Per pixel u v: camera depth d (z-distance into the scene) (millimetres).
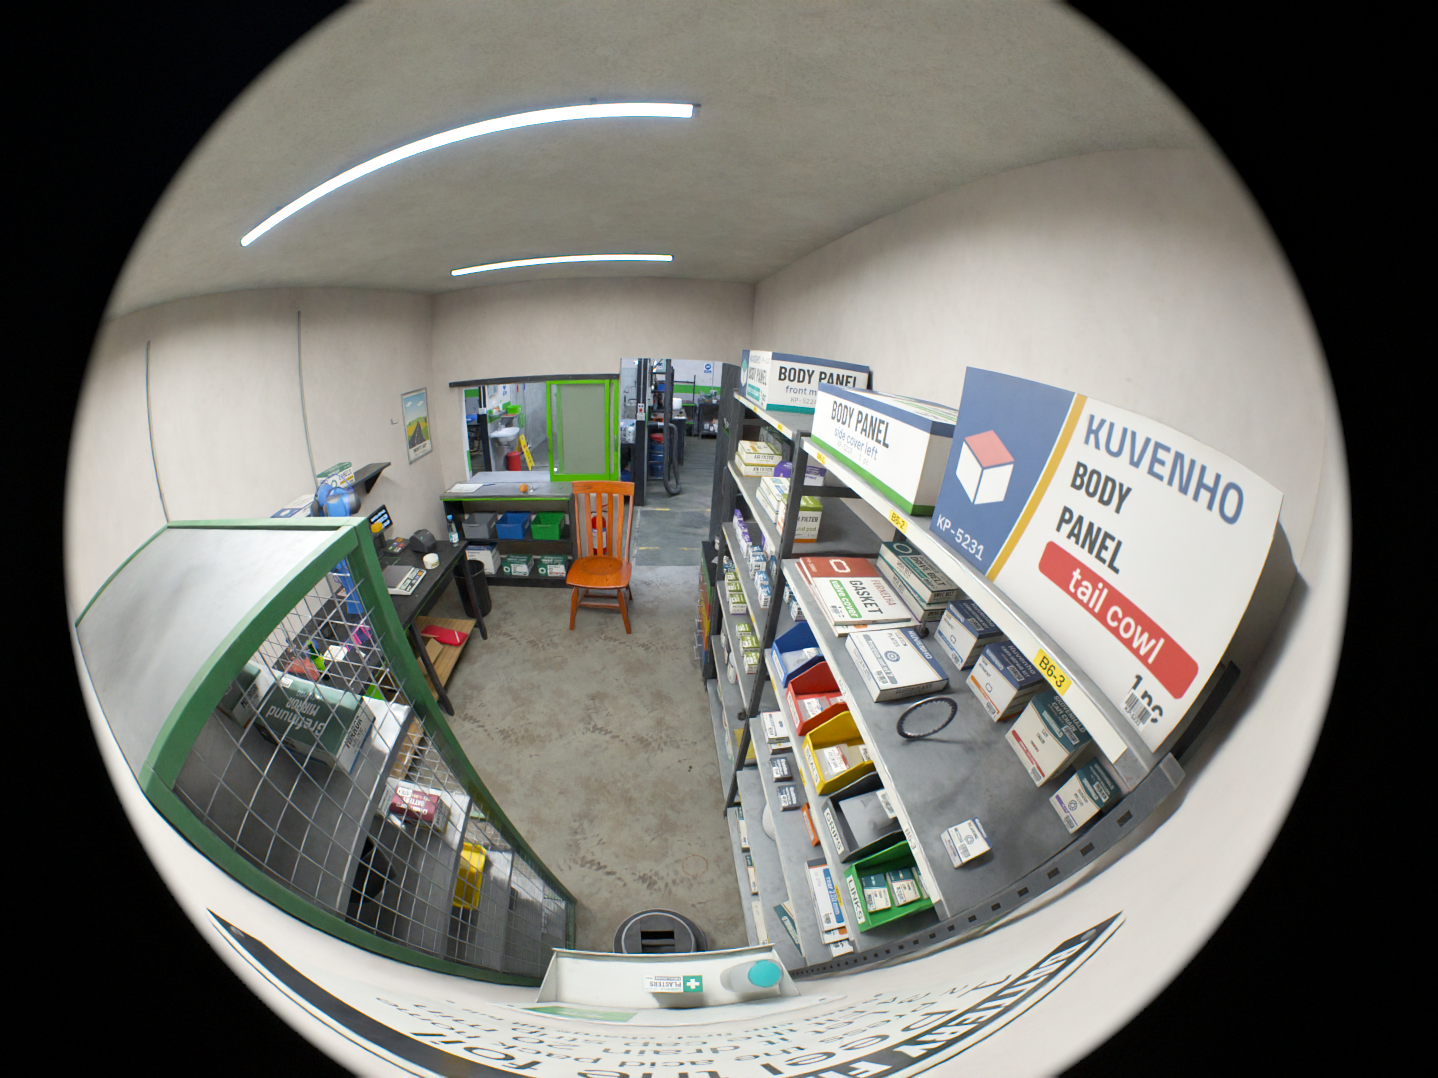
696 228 1501
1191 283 166
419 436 2807
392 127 325
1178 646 138
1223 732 104
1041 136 273
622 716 2407
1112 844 126
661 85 433
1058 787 409
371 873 371
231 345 715
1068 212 364
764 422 1895
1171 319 239
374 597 454
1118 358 380
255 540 342
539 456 7536
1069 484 263
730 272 2497
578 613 3329
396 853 495
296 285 1021
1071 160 278
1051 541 287
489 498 3102
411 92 240
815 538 1192
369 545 437
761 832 1305
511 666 2667
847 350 1464
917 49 203
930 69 243
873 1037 53
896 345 1116
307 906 124
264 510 1167
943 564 436
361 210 654
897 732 552
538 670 2676
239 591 242
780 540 1103
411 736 1767
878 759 535
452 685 2389
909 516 524
